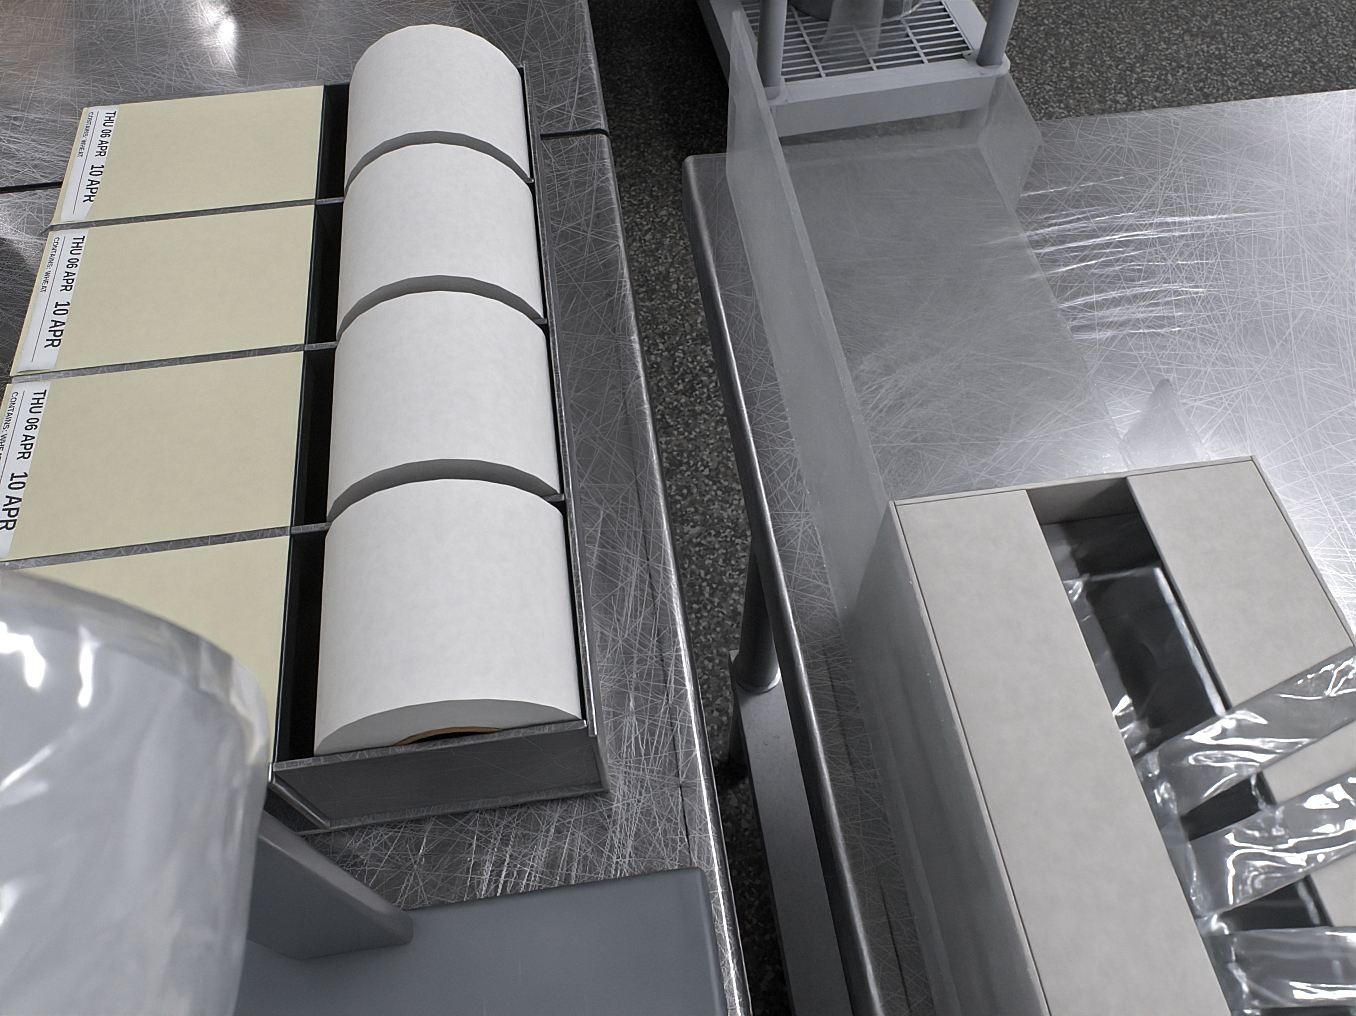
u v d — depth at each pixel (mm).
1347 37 2047
